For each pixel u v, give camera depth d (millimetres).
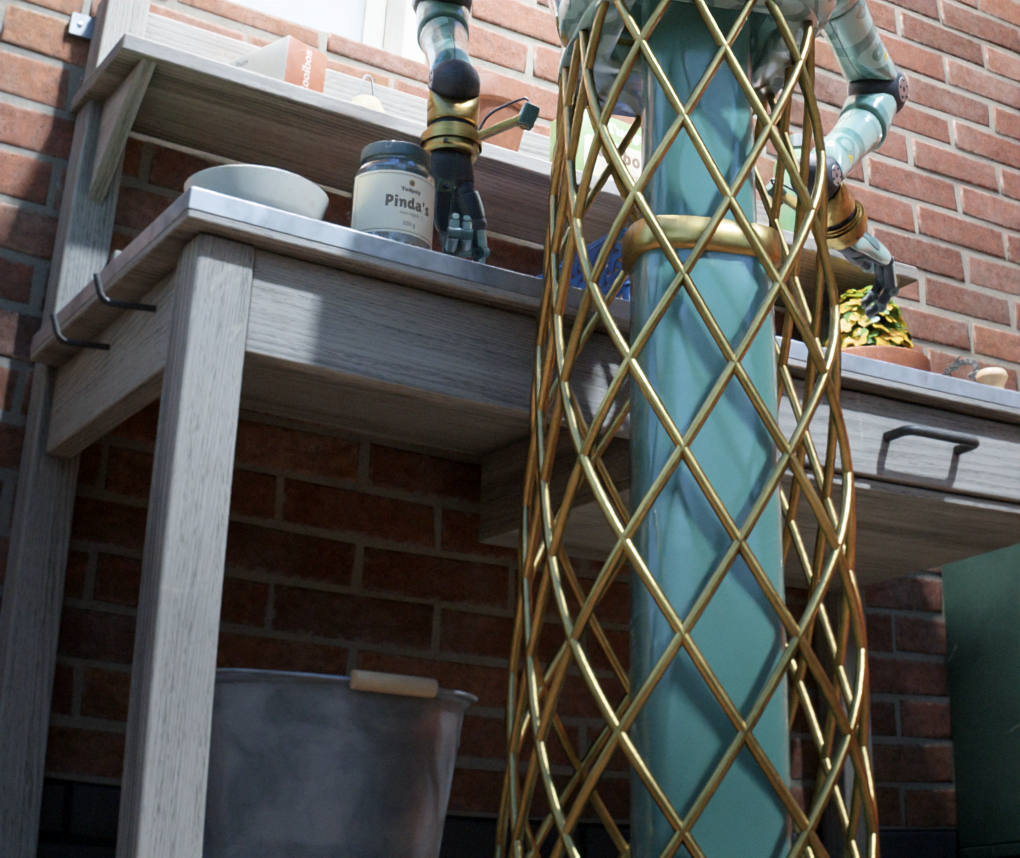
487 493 2004
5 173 1888
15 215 1873
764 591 1234
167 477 1321
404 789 1383
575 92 1670
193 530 1305
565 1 1573
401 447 2057
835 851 2120
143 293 1564
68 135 1961
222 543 1315
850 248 1869
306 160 2081
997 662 2345
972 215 2921
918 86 2984
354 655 1891
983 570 2430
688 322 1382
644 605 1265
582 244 1410
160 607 1259
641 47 1466
